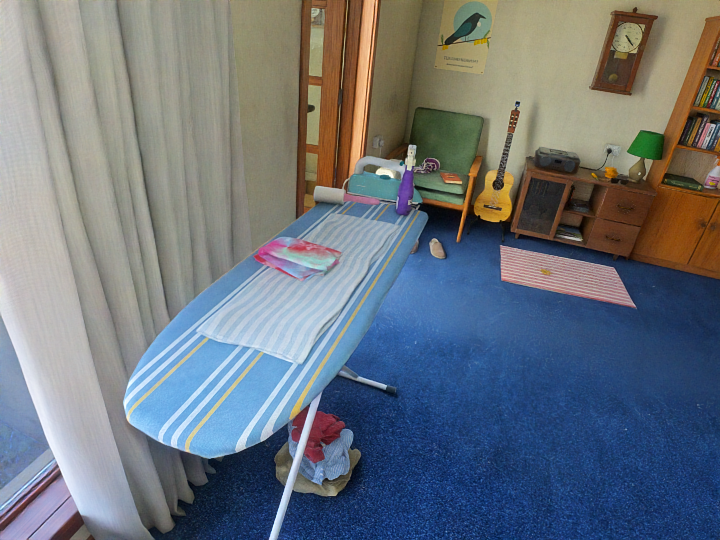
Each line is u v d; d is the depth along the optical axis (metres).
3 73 0.593
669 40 2.915
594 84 3.099
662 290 2.981
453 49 3.422
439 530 1.351
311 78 2.576
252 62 1.372
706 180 3.134
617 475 1.585
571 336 2.380
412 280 2.776
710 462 1.664
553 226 3.347
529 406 1.876
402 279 2.775
